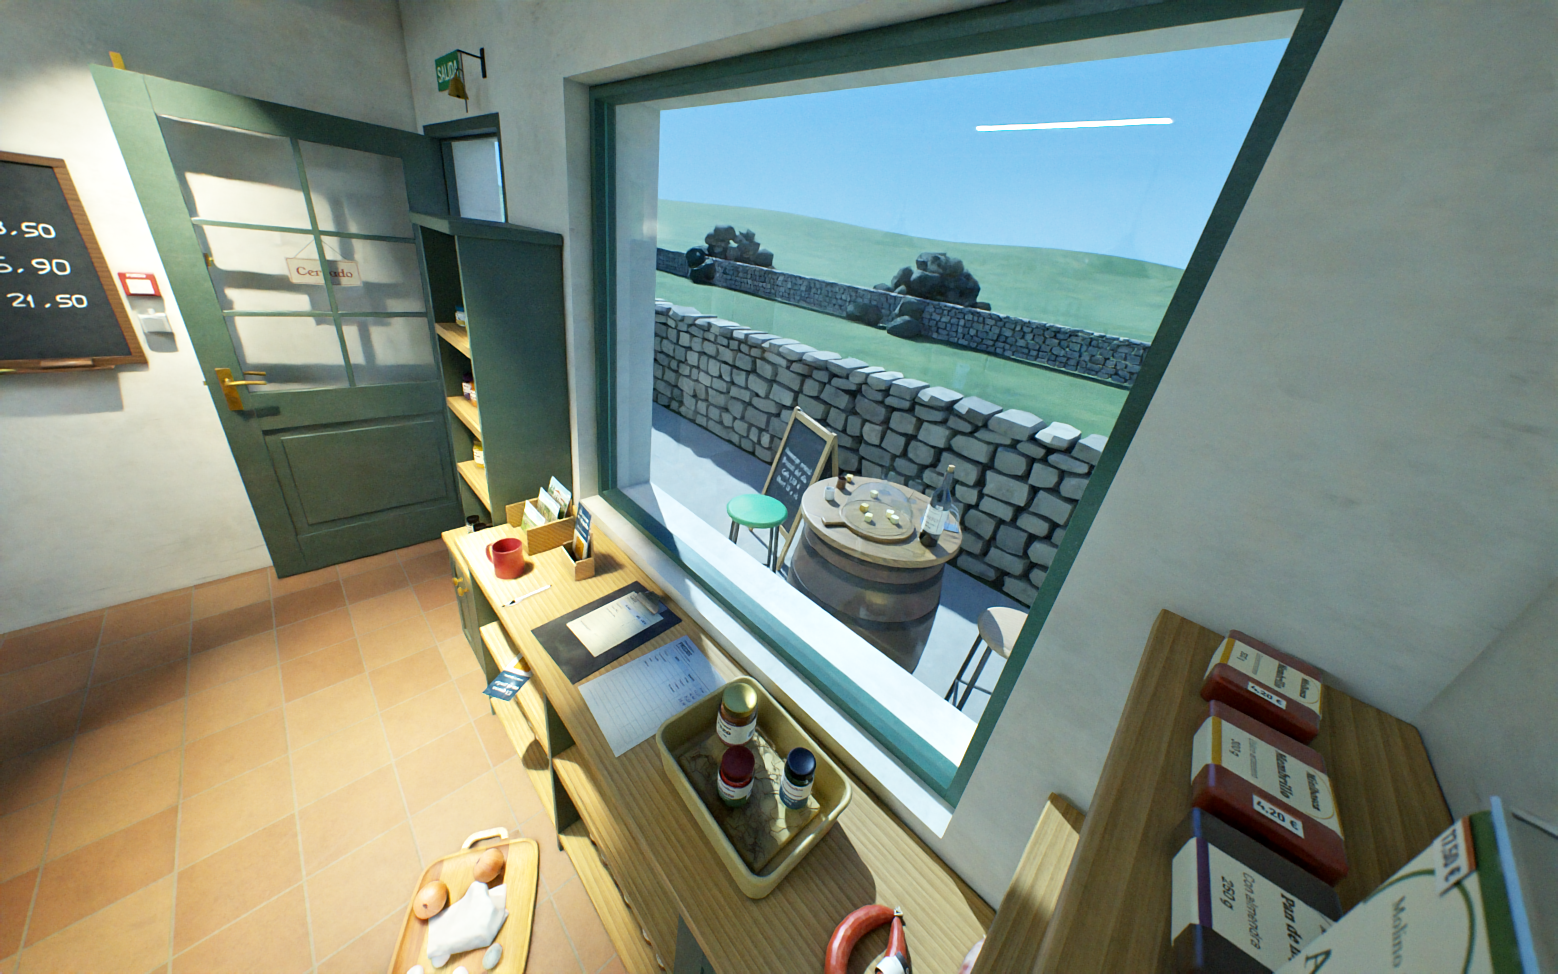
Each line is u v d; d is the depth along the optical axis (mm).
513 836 1561
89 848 1394
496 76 1544
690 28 914
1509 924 116
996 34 639
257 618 2183
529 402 1582
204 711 1784
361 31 2020
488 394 1484
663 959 1012
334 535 2490
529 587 1403
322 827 1514
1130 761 366
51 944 1219
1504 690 377
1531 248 363
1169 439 538
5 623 1949
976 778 815
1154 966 255
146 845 1417
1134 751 375
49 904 1282
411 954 1281
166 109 1672
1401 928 143
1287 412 470
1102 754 661
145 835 1438
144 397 1981
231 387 2033
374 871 1434
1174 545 555
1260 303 467
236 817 1507
